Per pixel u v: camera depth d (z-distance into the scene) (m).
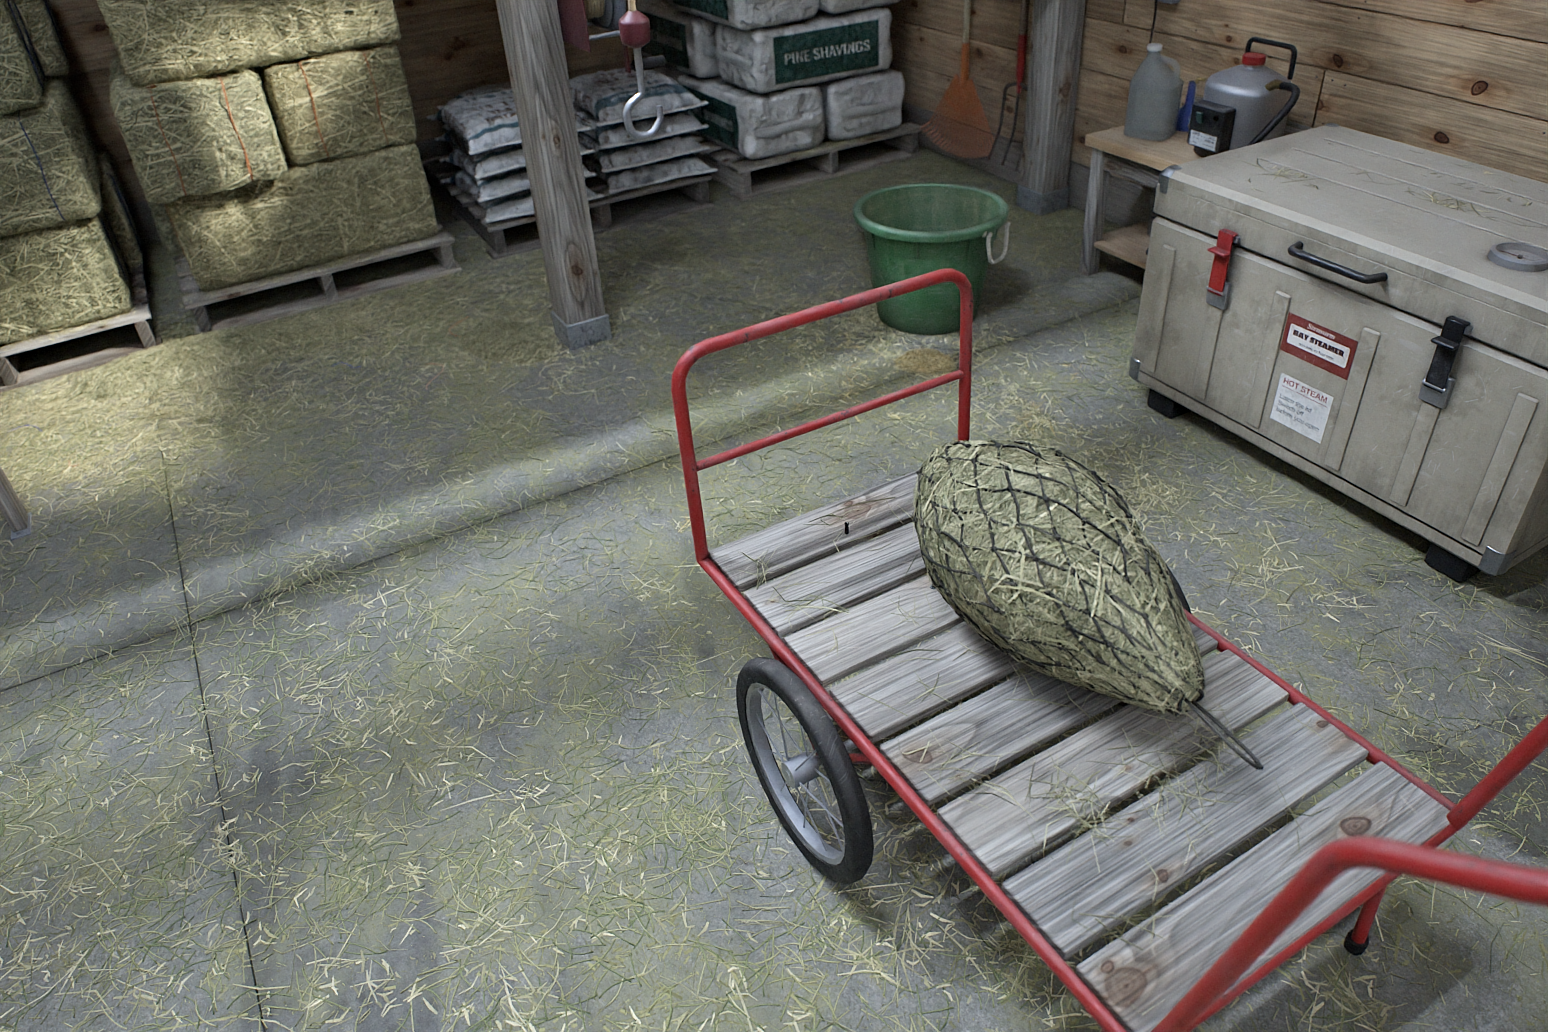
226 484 2.963
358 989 1.694
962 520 1.598
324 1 3.478
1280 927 0.923
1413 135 3.021
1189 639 1.489
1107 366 3.250
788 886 1.817
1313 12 3.157
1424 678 2.125
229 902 1.839
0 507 2.763
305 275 3.850
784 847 1.883
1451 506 2.281
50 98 3.329
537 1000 1.667
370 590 2.540
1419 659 2.169
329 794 2.031
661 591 2.482
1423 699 2.079
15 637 2.460
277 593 2.548
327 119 3.681
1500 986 1.588
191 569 2.645
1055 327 3.481
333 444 3.110
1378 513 2.580
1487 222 2.291
